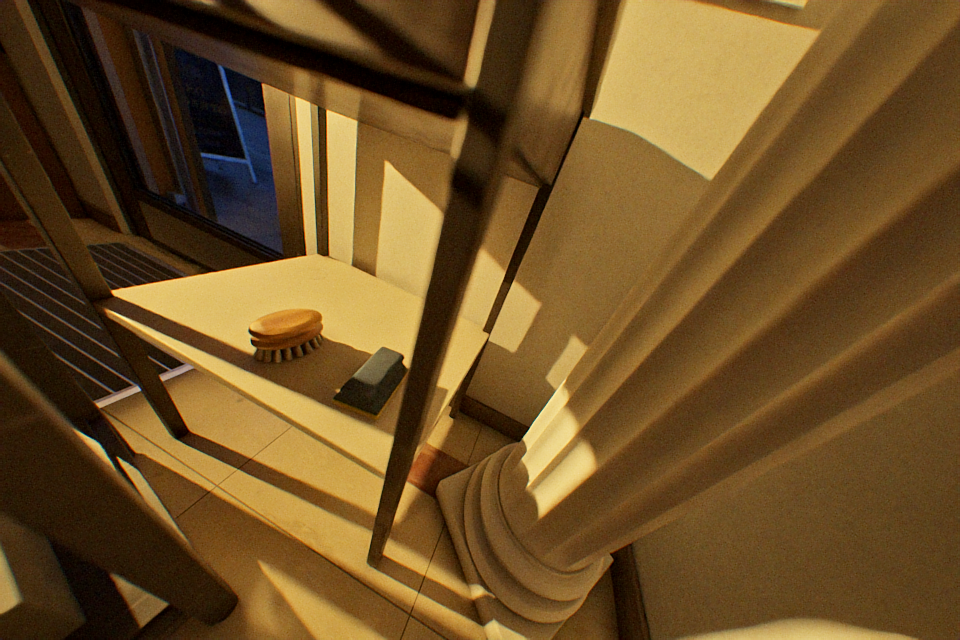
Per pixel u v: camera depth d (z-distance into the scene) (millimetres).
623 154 400
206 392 601
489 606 407
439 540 505
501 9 83
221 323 364
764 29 306
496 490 462
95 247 886
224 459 505
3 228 832
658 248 440
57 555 274
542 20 82
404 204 559
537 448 381
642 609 455
